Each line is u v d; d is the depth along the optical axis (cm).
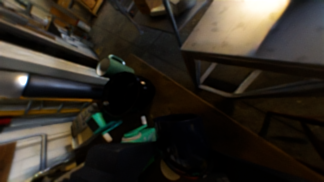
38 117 137.7
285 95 23.7
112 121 22.8
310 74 13.5
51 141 43.2
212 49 18.1
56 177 31.8
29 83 17.1
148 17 108.7
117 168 5.4
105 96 22.6
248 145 12.9
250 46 15.0
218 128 15.1
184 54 23.8
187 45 21.2
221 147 14.4
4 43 80.0
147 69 26.6
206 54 19.4
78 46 220.4
